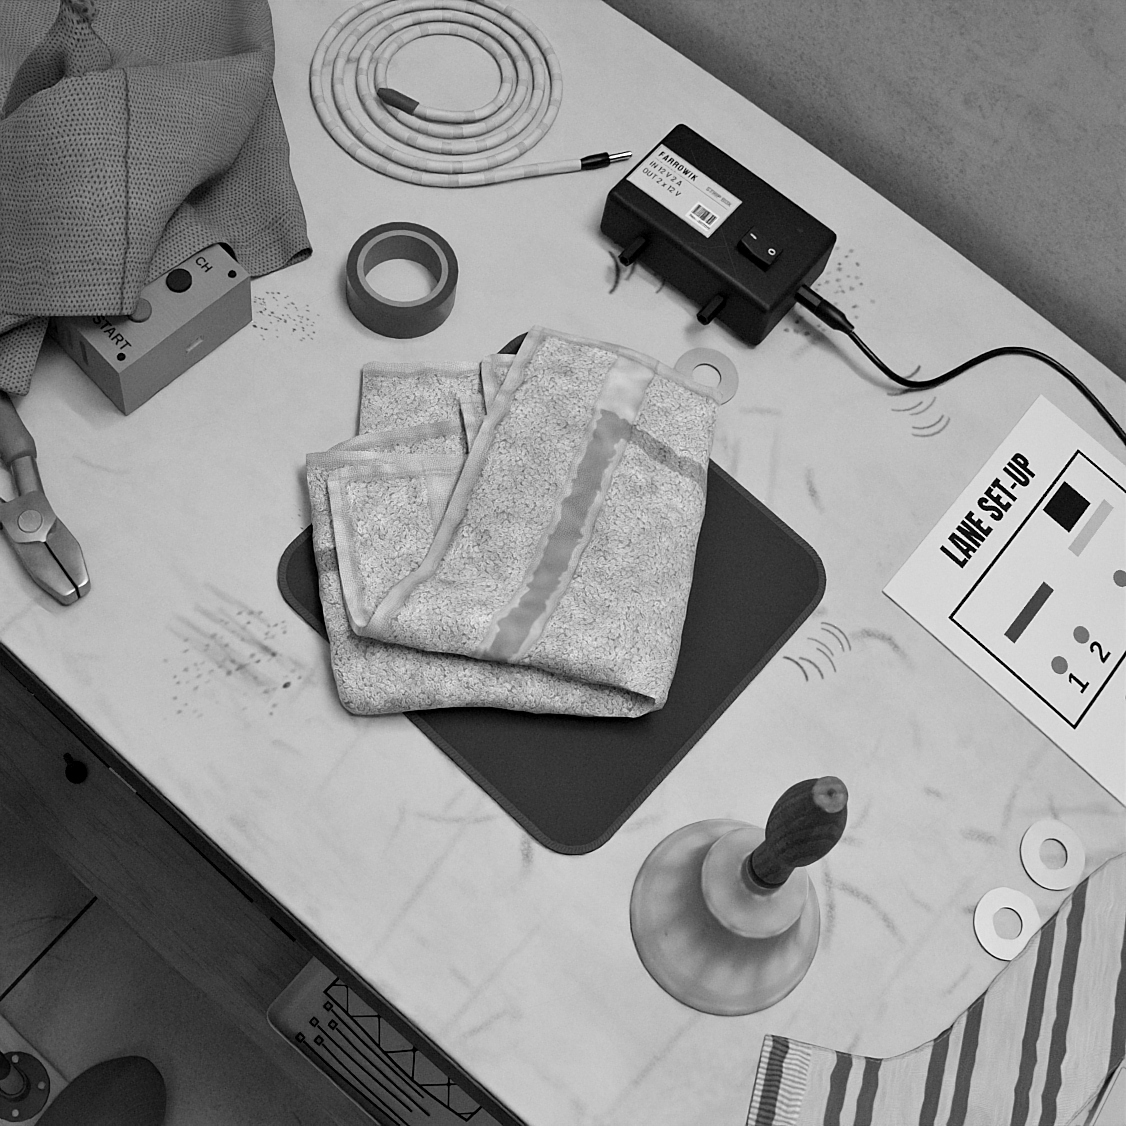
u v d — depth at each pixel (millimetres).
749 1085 676
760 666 748
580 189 856
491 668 721
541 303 827
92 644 748
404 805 722
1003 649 756
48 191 741
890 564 774
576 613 717
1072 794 730
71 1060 1458
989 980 695
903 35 800
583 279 833
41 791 1369
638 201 811
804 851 578
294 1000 1301
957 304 836
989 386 816
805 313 830
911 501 788
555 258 838
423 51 892
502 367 793
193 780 724
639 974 694
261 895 711
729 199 813
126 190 745
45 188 741
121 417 795
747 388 811
